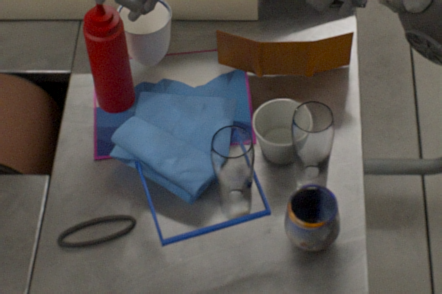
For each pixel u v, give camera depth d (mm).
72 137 1542
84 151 1525
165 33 1564
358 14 2912
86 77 1617
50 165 1591
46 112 1617
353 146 1513
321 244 1371
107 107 1554
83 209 1459
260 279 1377
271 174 1486
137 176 1492
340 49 1571
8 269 1400
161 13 1602
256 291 1366
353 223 1428
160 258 1403
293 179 1479
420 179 2544
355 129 1533
